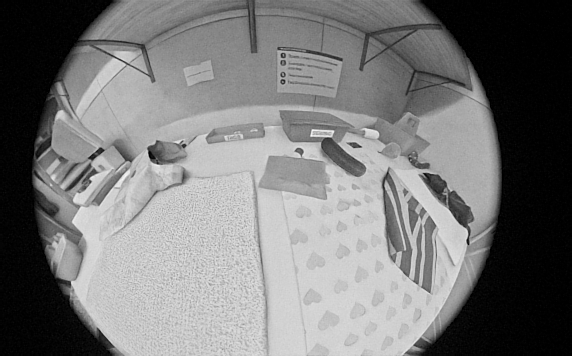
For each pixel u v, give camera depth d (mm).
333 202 181
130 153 450
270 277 109
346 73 294
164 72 228
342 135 323
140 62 152
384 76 254
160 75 230
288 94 385
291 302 84
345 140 378
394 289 57
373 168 247
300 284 98
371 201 172
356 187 202
